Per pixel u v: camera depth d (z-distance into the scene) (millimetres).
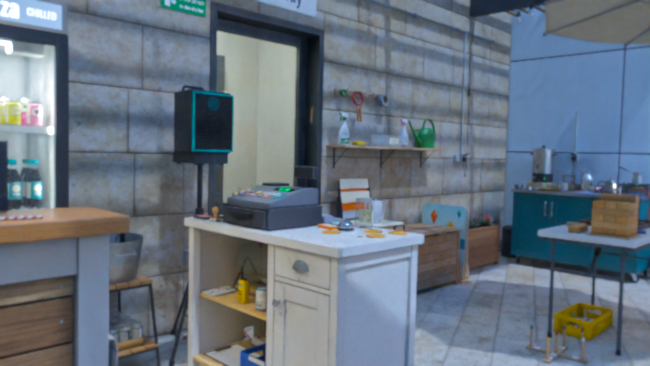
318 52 4428
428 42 5528
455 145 5998
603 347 3504
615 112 5962
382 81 5022
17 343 975
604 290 5025
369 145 4640
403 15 5197
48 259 992
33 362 995
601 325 3782
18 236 906
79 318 1035
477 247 5771
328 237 2338
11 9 2326
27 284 981
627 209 3298
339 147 4419
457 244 5078
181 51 3525
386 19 5016
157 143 3438
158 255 3484
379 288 2331
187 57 3559
